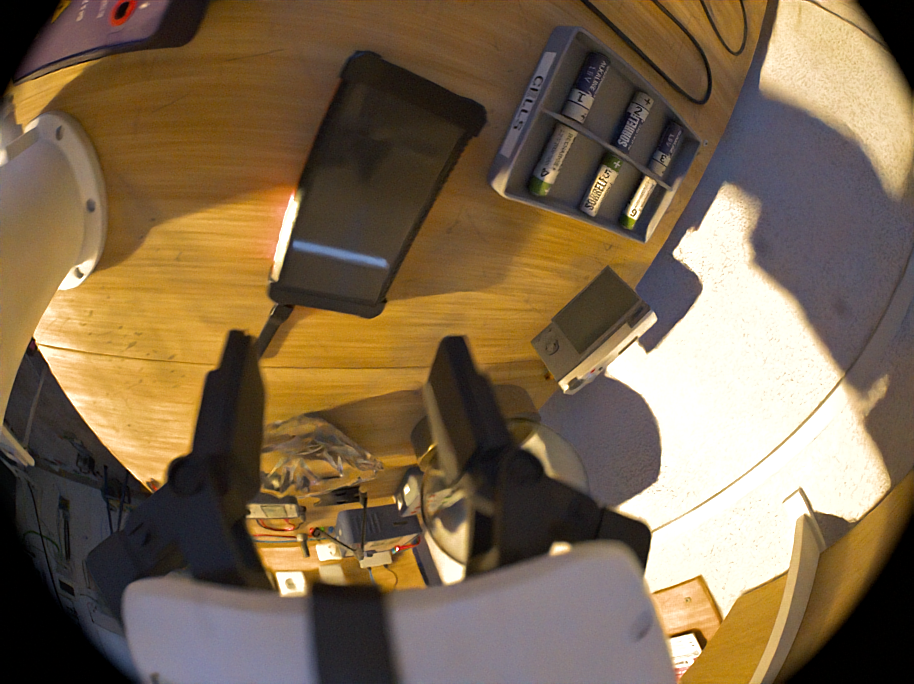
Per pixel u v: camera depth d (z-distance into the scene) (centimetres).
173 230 13.6
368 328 24.4
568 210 21.5
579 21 13.4
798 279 20.1
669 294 35.3
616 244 28.2
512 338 31.9
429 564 91.2
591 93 15.5
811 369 18.0
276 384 24.8
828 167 14.6
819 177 16.0
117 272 12.7
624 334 26.8
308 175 13.9
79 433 100.9
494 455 7.6
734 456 24.6
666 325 35.5
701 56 16.2
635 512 34.8
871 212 10.3
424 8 11.3
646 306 25.5
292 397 26.6
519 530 5.8
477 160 18.4
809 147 16.3
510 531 5.8
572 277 29.0
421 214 17.7
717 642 10.0
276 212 16.0
